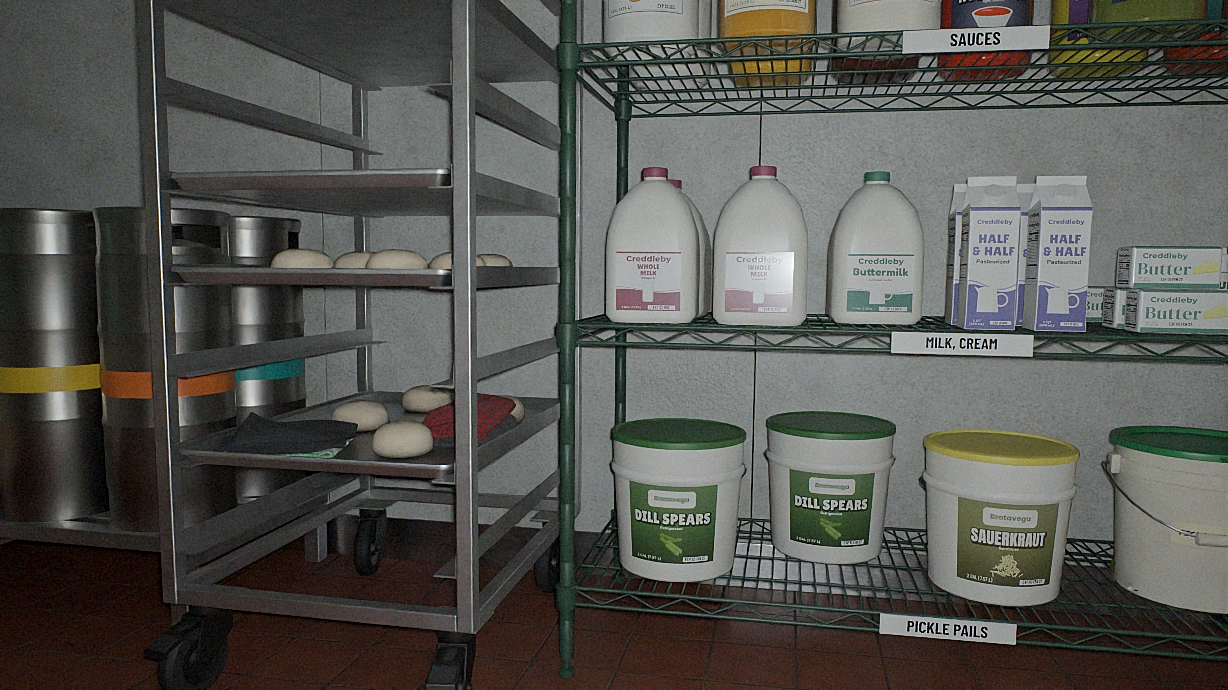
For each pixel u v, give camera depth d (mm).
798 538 1547
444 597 1774
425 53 1560
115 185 2066
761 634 1607
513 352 1461
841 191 1736
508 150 1865
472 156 1178
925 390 1740
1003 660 1504
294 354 1615
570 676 1429
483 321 1913
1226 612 1311
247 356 1486
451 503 1909
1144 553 1369
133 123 2041
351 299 1971
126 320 1507
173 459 1311
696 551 1427
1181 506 1317
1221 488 1287
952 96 1657
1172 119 1605
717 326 1330
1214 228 1608
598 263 1849
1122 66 1453
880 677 1439
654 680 1423
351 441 1492
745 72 1502
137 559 1980
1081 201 1261
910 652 1534
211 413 1587
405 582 1856
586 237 1849
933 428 1743
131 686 1380
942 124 1686
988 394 1716
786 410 1799
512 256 1885
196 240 1715
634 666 1473
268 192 1302
